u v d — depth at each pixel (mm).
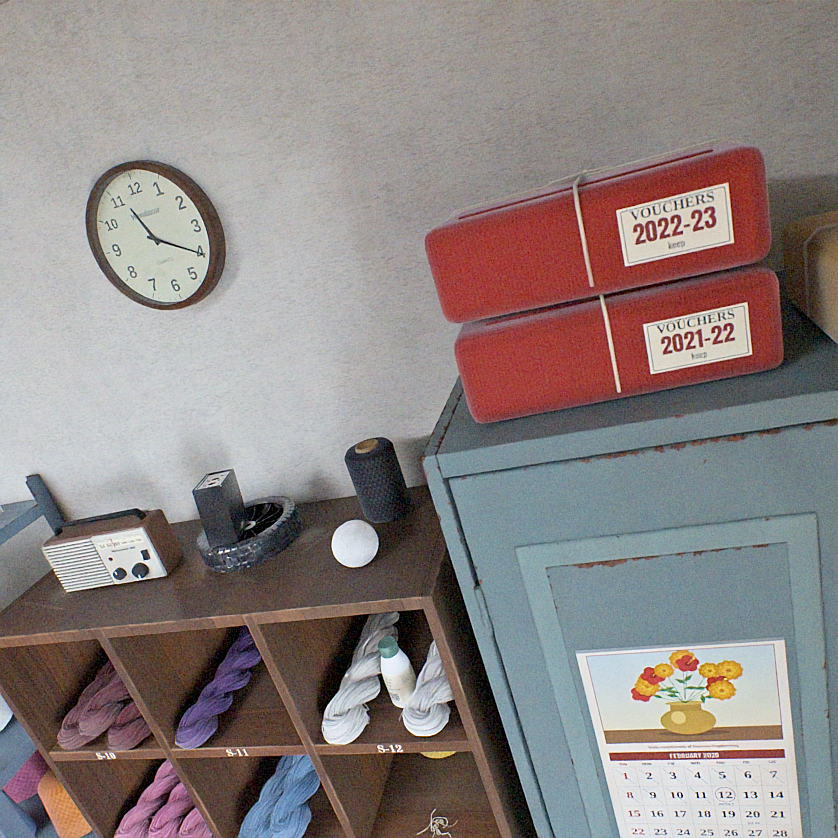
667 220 593
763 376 642
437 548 1031
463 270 665
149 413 1341
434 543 1048
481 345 676
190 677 1274
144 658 1169
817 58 873
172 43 1029
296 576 1071
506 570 729
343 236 1104
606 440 637
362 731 1107
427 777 1332
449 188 1037
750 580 665
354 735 1064
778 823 797
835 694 710
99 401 1354
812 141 913
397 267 1108
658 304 630
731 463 623
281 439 1303
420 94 988
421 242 1082
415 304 1129
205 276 1138
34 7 1048
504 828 1097
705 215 583
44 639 1133
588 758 819
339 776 1172
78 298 1260
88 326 1282
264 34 997
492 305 673
